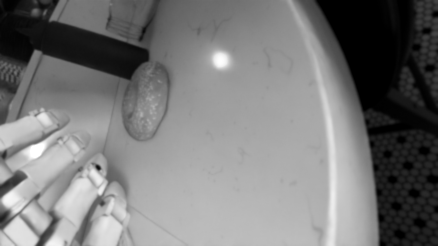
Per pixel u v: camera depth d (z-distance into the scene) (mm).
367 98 89
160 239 100
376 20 54
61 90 416
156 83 161
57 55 259
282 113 54
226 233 59
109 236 63
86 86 432
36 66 412
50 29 244
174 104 151
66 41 246
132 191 177
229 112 86
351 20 103
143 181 161
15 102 370
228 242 55
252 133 67
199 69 127
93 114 413
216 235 63
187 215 89
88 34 254
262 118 64
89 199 73
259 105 68
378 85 72
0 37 523
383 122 230
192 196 92
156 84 160
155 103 156
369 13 59
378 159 221
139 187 165
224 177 75
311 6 87
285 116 53
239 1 93
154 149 162
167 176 126
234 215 60
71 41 247
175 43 182
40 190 59
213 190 79
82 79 436
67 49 250
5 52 560
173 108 151
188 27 160
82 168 92
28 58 582
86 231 307
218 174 80
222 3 112
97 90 435
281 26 61
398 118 106
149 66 177
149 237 113
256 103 70
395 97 95
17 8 2300
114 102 455
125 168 222
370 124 272
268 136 58
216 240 62
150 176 152
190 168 104
